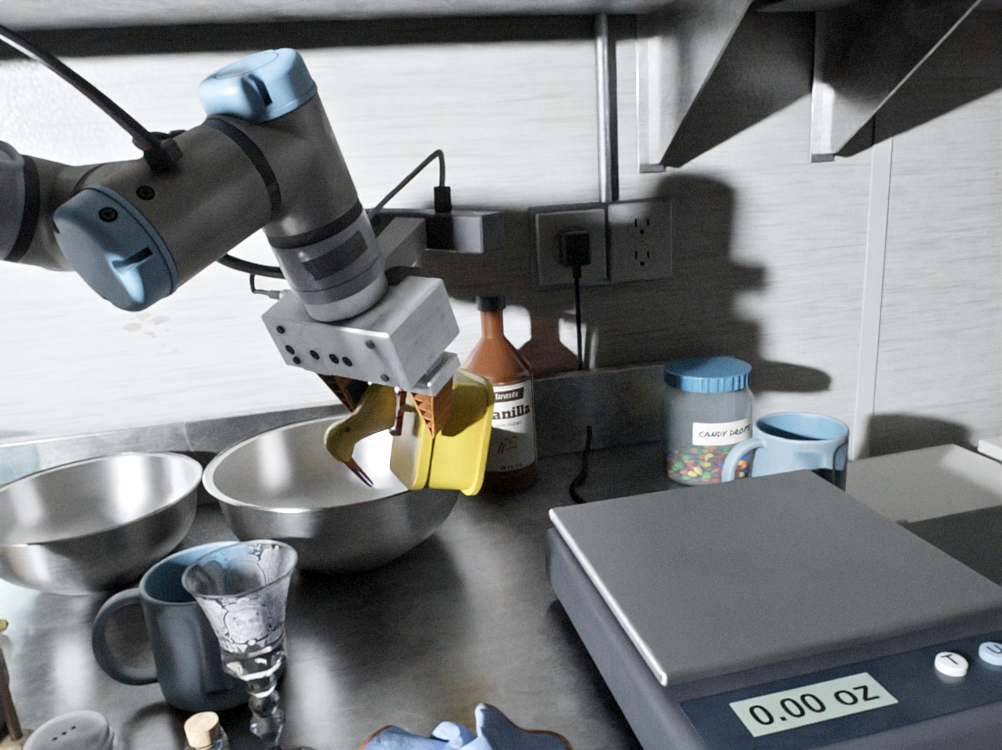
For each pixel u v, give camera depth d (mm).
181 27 769
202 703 512
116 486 800
